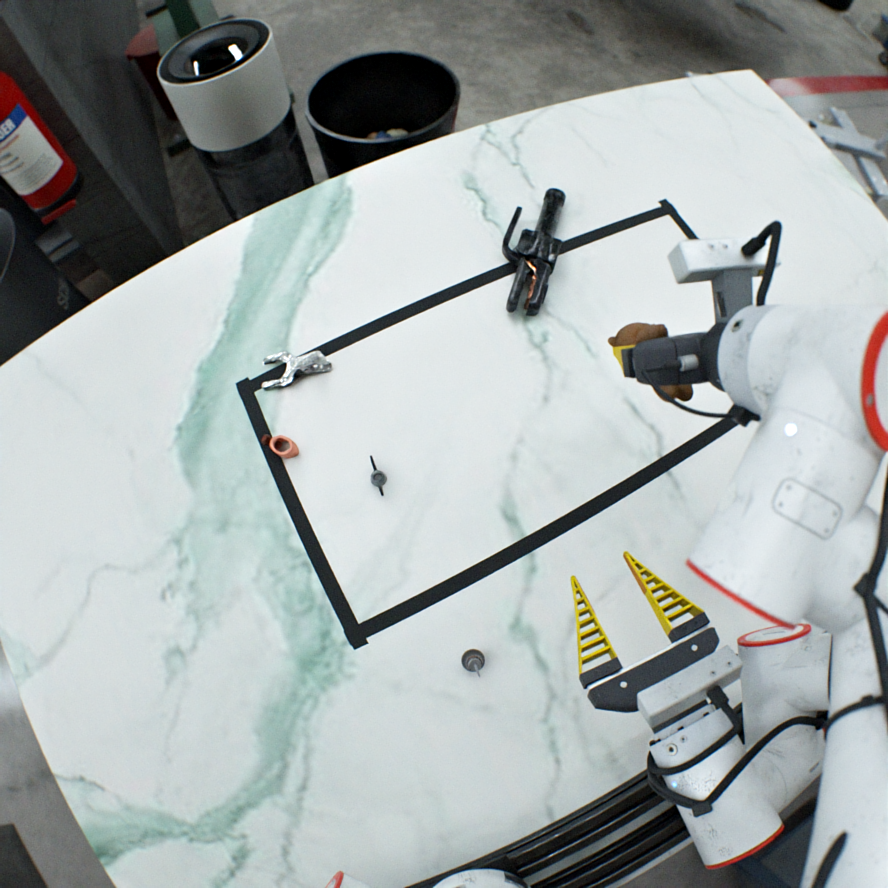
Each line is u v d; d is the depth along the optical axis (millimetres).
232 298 761
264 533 671
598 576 659
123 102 1425
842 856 138
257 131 925
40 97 770
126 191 1200
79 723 590
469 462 698
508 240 756
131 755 582
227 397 720
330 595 651
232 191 1072
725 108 902
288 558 663
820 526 223
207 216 1802
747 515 247
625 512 681
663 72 2071
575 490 689
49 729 583
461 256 779
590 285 769
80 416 712
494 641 638
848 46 2370
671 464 698
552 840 531
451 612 648
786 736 381
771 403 265
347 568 661
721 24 2264
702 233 802
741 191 834
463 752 600
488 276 770
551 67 2043
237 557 662
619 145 852
